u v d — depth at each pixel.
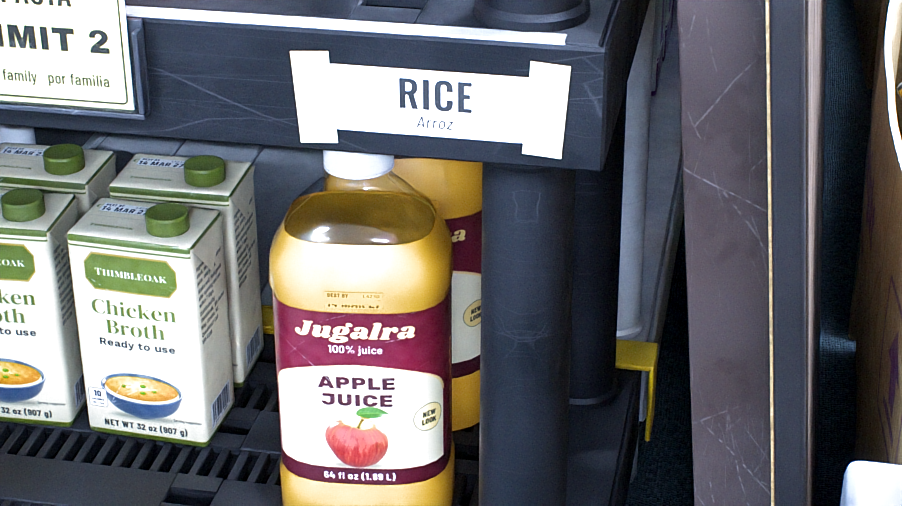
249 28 0.837
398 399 1.058
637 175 1.274
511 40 0.817
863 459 1.075
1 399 1.223
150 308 1.159
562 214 0.882
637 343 1.321
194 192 1.204
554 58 0.813
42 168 1.238
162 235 1.140
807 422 0.874
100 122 0.877
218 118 0.863
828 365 1.566
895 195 0.984
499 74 0.823
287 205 1.542
